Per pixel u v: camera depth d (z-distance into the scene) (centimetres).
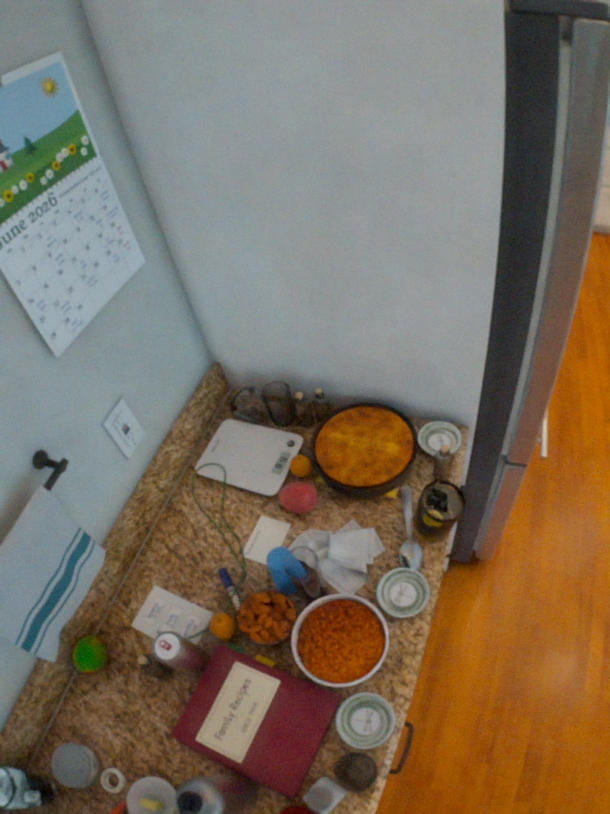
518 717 127.8
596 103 51.8
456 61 52.4
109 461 89.2
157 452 103.1
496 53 49.6
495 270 74.8
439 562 85.1
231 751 64.8
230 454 109.8
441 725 132.1
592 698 124.8
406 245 77.6
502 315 85.6
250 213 83.4
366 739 64.6
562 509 176.8
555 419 207.6
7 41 49.8
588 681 129.2
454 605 160.8
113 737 70.0
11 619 59.6
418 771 122.8
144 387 96.8
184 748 67.9
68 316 73.1
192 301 106.7
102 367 84.3
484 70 51.9
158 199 87.4
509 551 170.3
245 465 106.9
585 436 197.6
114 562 90.0
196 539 97.7
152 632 84.1
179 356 107.1
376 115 62.4
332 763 63.4
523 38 49.4
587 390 214.9
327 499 99.2
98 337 82.1
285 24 55.5
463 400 100.3
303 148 70.4
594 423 201.2
